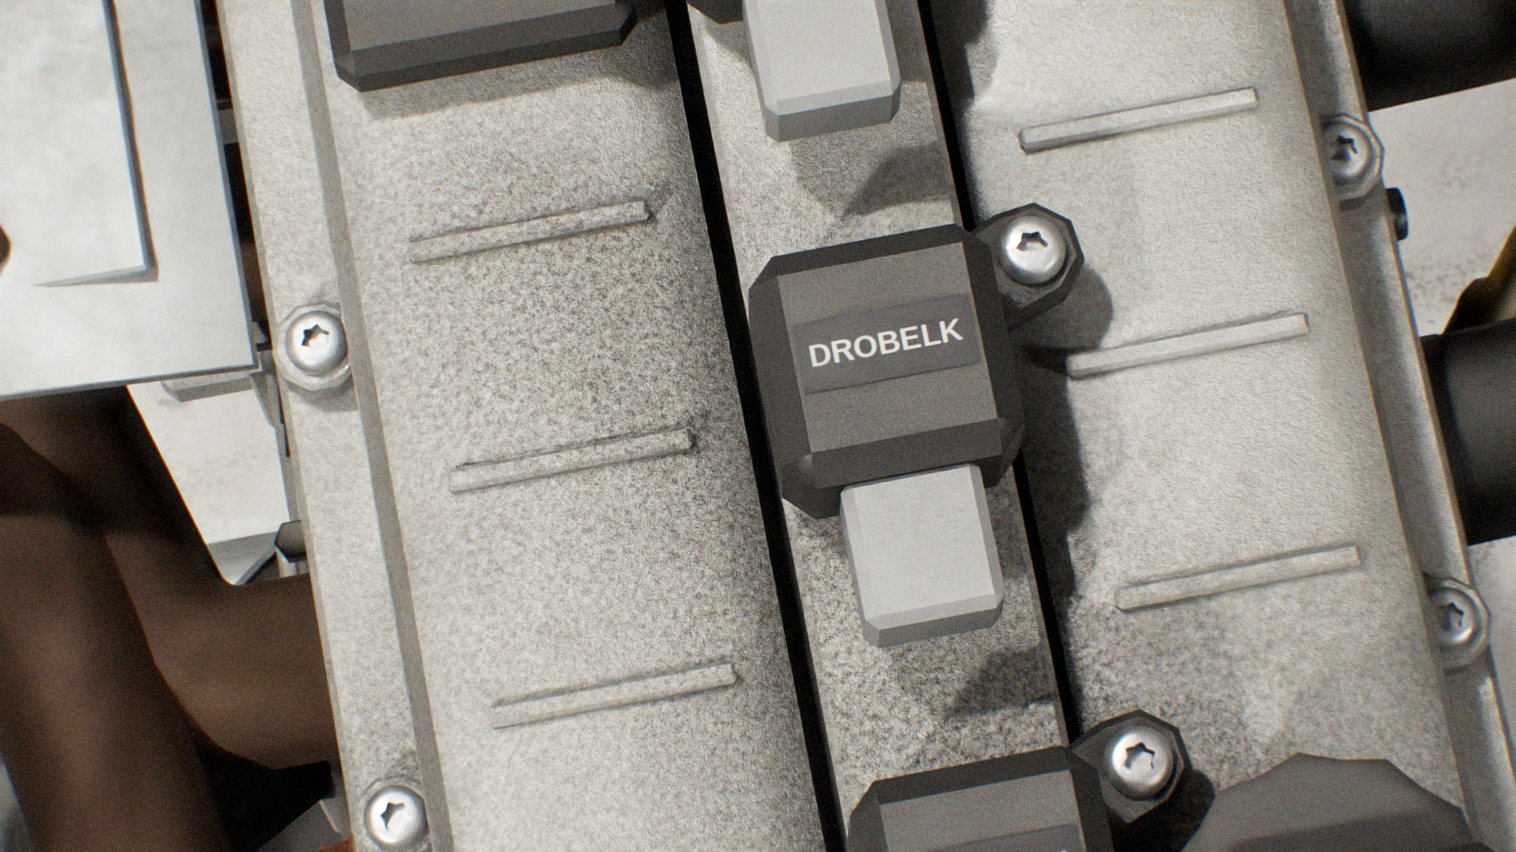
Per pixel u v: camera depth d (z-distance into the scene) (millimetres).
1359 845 760
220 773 943
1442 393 892
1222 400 810
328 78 833
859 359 768
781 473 776
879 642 774
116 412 904
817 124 795
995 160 825
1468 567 857
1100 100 824
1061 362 813
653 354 812
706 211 829
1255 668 797
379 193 823
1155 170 820
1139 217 818
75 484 895
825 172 814
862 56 787
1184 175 820
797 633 817
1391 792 762
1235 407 809
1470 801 811
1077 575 807
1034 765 753
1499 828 844
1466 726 849
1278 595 801
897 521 766
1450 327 1016
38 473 891
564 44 816
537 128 823
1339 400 813
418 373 814
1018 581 795
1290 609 800
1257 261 816
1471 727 849
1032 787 750
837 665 792
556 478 806
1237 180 820
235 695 892
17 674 885
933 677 791
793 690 805
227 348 865
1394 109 2007
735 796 792
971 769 754
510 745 795
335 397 865
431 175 821
